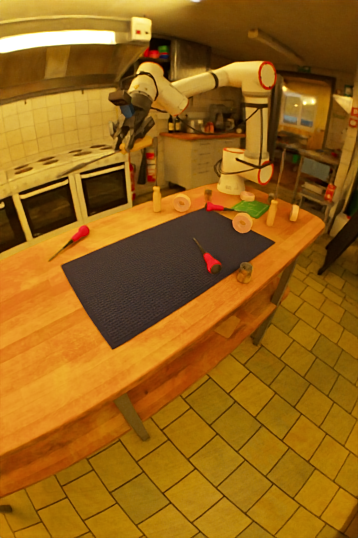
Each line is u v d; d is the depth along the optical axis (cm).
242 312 109.3
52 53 133.6
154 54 194.7
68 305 53.6
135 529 56.7
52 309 52.3
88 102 209.5
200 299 56.1
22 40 88.5
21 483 44.0
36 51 122.3
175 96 58.5
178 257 68.6
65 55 143.3
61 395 35.8
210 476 78.8
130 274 62.6
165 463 84.6
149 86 50.7
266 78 63.9
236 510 63.7
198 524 59.4
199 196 106.5
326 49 142.1
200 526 58.5
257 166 88.0
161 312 52.4
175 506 67.2
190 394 114.9
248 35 148.6
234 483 75.0
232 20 129.6
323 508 54.8
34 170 168.8
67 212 215.7
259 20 119.5
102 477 76.5
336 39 109.7
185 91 68.5
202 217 88.8
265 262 67.6
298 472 74.2
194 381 82.2
